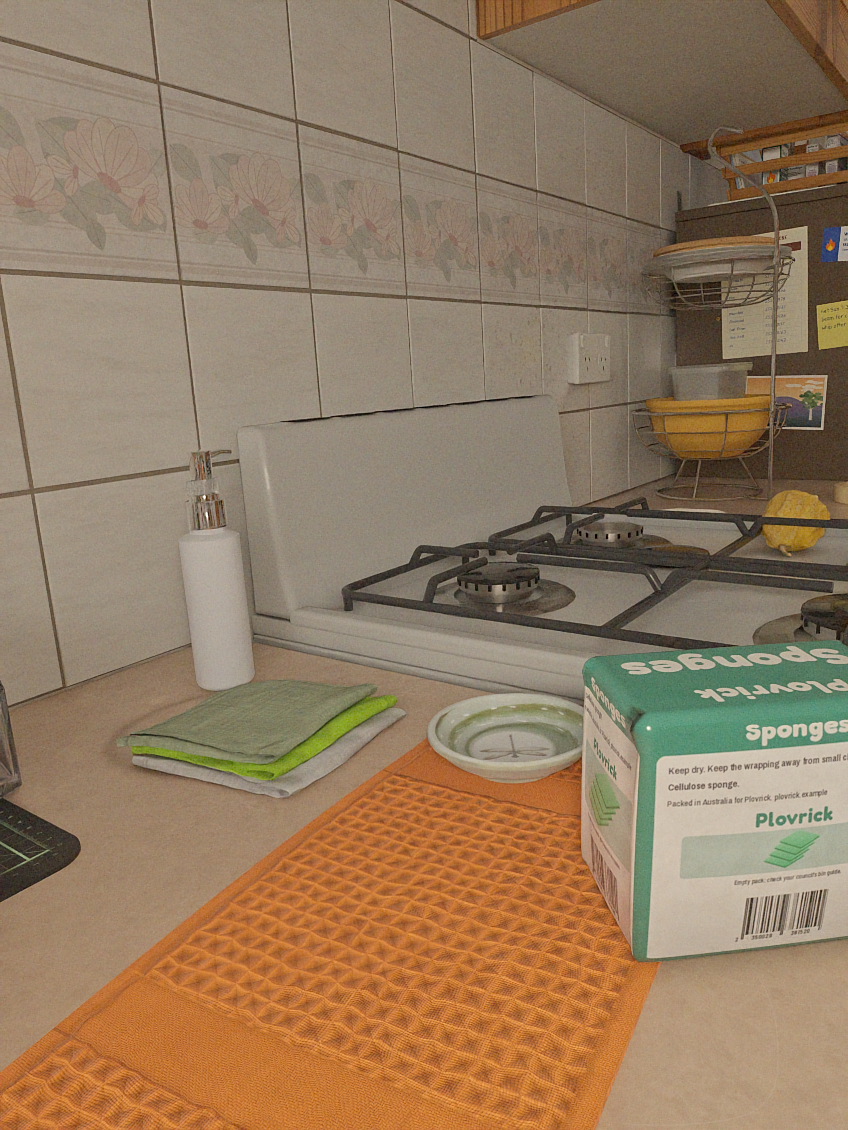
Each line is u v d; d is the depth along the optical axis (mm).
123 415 649
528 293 1133
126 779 476
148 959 317
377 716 525
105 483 642
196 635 596
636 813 281
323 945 320
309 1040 273
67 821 432
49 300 592
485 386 1068
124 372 646
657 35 1018
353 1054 266
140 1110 249
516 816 406
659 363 1537
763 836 282
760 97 1282
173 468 693
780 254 1185
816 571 684
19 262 572
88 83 601
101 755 510
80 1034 281
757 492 1366
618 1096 248
